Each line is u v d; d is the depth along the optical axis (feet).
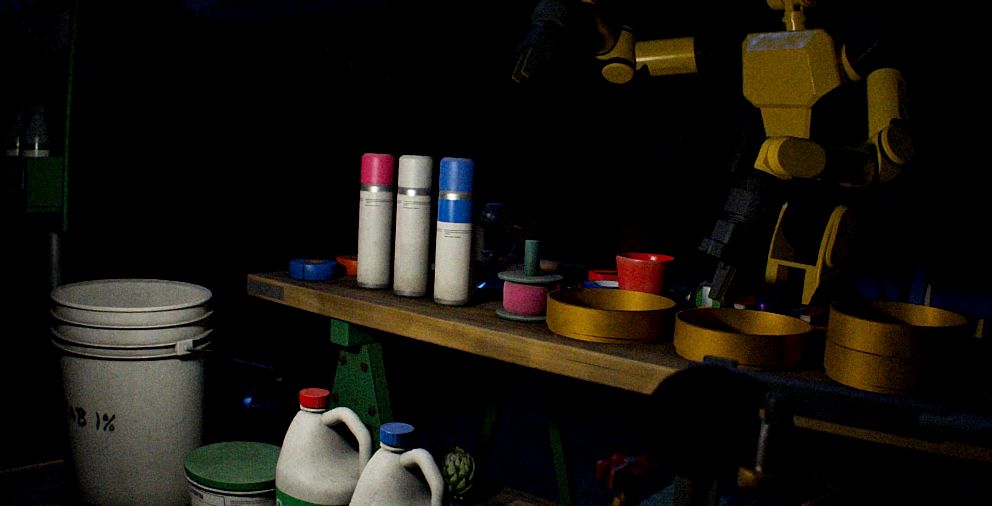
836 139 5.484
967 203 24.053
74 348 4.200
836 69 5.271
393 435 3.440
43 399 8.163
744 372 1.918
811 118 5.483
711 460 1.744
